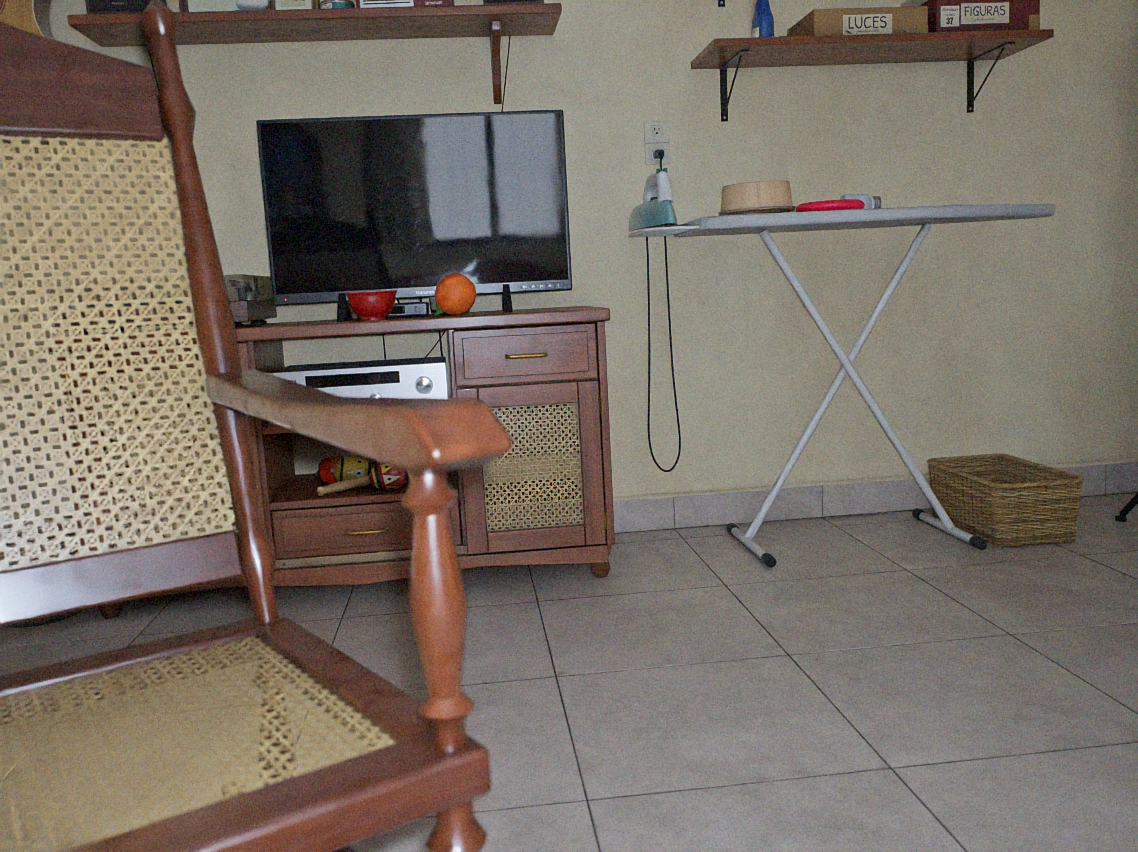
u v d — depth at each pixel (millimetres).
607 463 2317
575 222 2669
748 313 2758
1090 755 1410
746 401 2794
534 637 2006
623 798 1360
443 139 2330
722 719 1587
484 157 2347
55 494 2625
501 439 612
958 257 2800
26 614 900
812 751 1465
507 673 1825
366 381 2293
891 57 2620
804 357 2794
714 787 1378
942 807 1295
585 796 1372
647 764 1452
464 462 612
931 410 2858
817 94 2689
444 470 622
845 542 2589
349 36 2483
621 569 2451
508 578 2426
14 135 975
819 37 2418
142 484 983
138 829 584
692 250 2715
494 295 2674
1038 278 2835
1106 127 2792
